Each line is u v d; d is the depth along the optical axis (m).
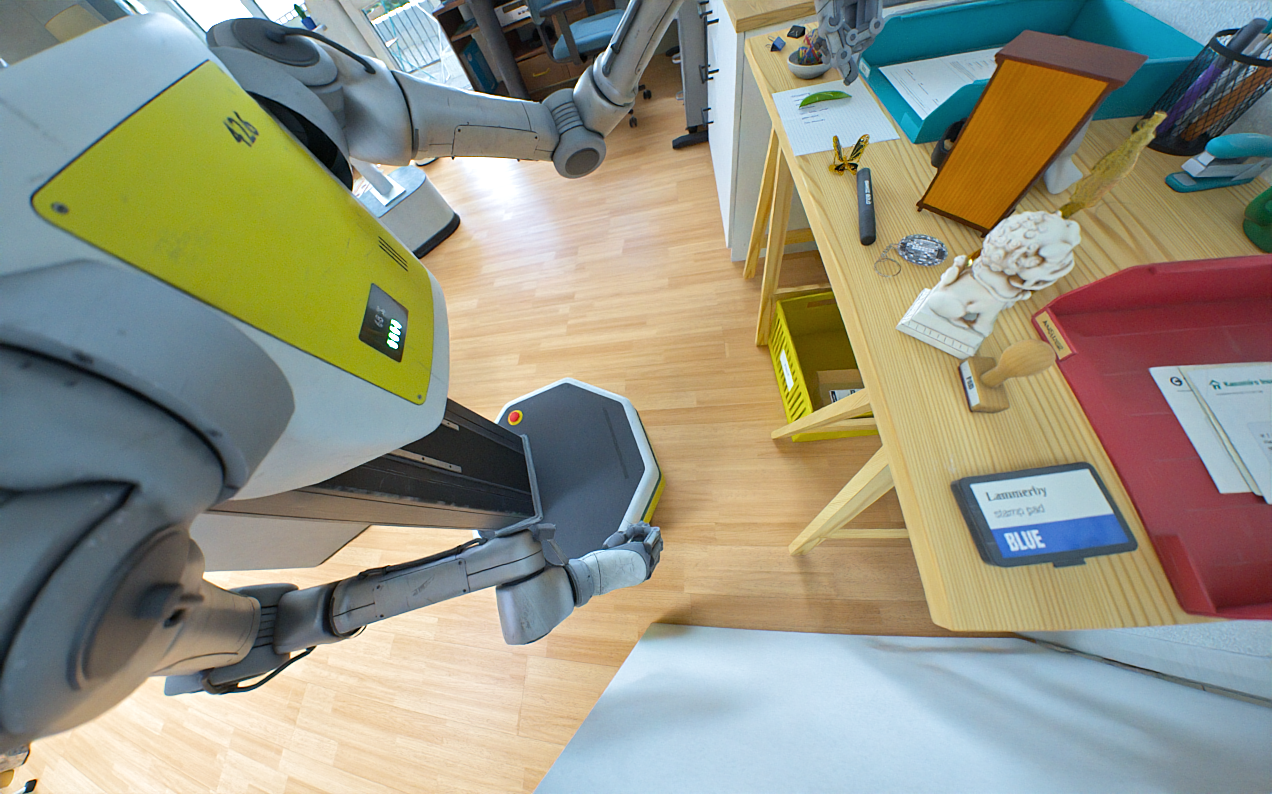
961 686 0.449
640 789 0.271
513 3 1.941
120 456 0.105
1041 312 0.265
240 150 0.188
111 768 0.993
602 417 0.859
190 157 0.158
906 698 0.425
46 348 0.095
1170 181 0.292
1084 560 0.191
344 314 0.230
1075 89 0.208
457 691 0.879
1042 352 0.203
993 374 0.239
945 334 0.277
